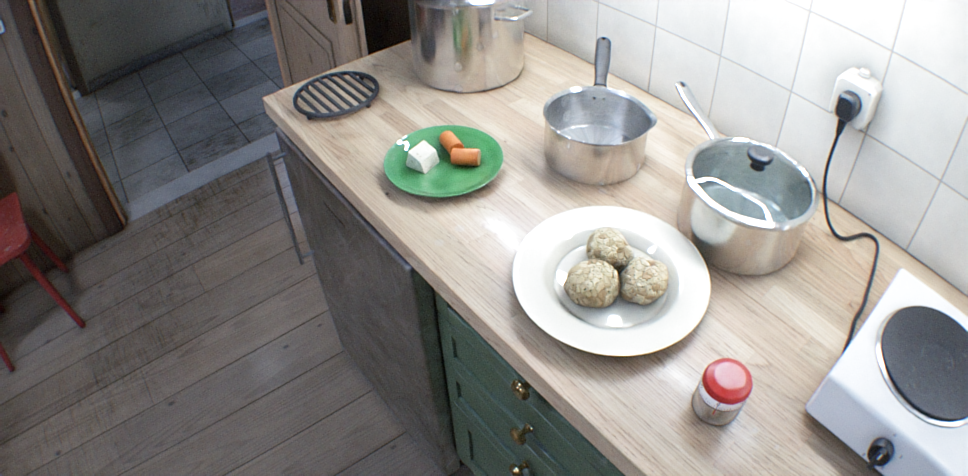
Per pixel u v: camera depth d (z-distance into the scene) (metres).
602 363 0.712
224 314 1.977
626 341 0.707
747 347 0.709
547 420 0.855
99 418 1.650
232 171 2.595
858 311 0.722
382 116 1.147
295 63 2.157
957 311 0.616
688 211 0.823
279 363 1.821
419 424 1.407
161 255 2.211
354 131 1.114
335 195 1.088
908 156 0.739
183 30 3.633
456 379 1.125
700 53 1.011
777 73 0.891
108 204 2.234
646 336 0.711
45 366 1.798
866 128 0.788
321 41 1.726
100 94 3.358
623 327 0.742
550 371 0.709
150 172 2.644
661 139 1.049
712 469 0.592
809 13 0.786
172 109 3.085
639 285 0.739
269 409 1.694
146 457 1.556
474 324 0.804
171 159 2.711
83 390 1.729
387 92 1.215
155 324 1.948
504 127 1.096
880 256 0.802
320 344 1.873
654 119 0.949
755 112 0.968
